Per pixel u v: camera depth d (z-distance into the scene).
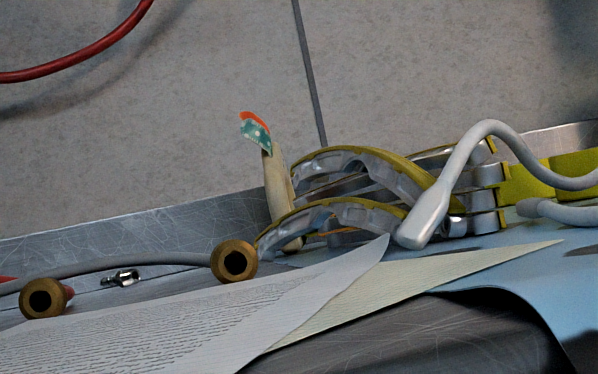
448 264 0.305
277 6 0.794
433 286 0.248
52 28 0.760
